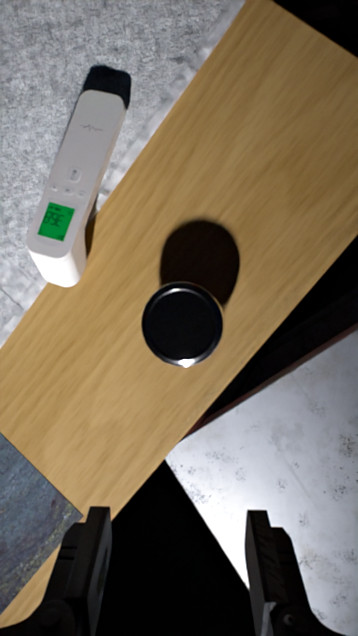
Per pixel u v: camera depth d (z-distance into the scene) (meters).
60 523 0.425
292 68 0.356
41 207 0.369
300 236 0.360
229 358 0.379
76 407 0.417
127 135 0.389
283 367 1.004
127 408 0.404
